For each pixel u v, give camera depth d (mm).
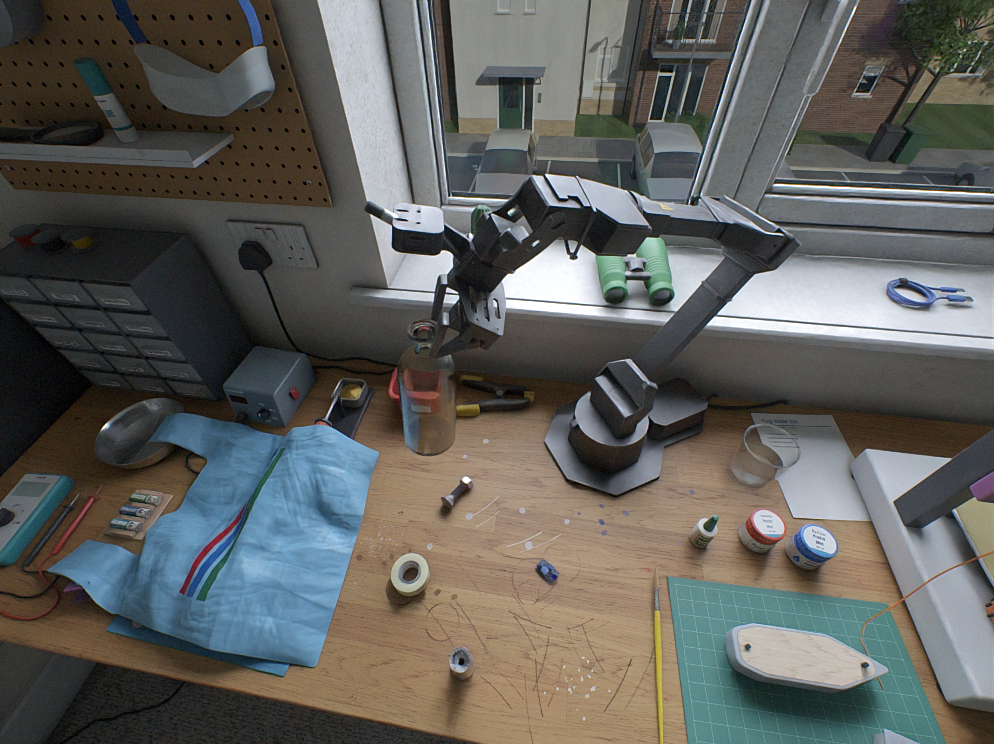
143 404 872
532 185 411
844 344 730
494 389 897
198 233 828
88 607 662
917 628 601
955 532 637
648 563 680
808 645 566
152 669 606
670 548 694
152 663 611
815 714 552
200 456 832
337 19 582
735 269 607
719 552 688
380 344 971
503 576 674
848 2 580
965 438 810
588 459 774
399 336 943
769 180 811
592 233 444
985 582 593
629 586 659
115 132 629
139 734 1179
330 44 571
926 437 813
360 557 699
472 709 567
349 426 858
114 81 623
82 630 641
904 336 721
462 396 910
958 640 550
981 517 616
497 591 660
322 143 663
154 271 737
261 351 894
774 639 571
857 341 724
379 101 728
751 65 675
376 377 952
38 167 750
